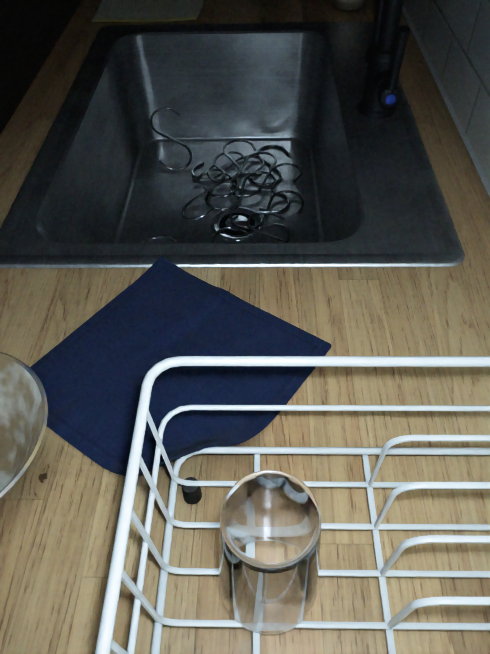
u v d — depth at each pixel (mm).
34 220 627
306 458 425
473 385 467
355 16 1023
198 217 931
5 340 511
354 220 664
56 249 592
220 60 1016
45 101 824
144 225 942
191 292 546
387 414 450
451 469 417
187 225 939
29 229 616
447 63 797
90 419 451
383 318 520
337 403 458
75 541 386
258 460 402
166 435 440
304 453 404
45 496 409
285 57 1010
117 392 468
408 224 609
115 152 939
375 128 747
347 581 365
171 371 482
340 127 785
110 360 491
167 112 1087
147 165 1065
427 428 441
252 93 1058
